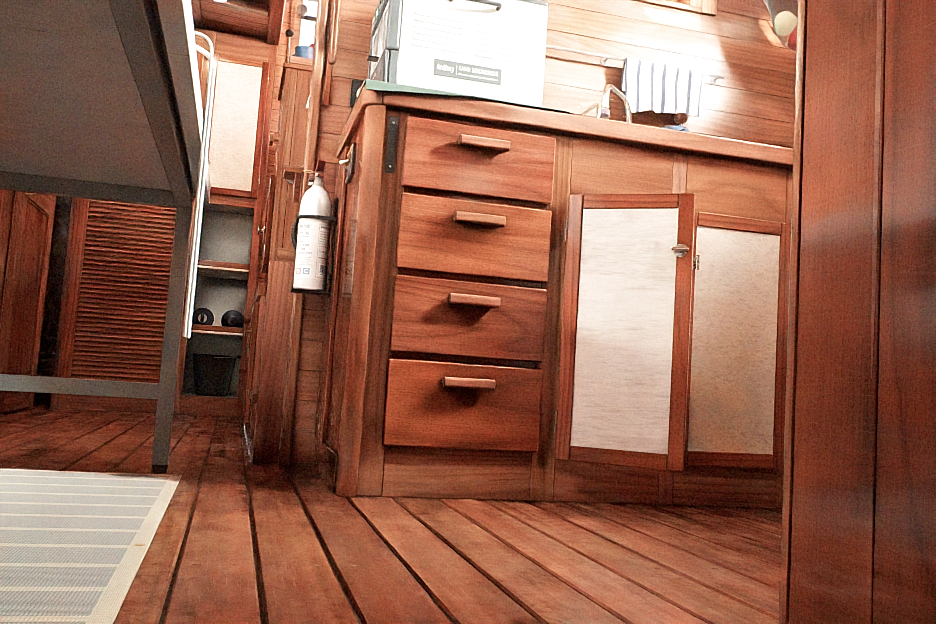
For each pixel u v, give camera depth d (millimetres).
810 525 933
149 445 2731
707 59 2863
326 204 2345
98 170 1955
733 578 1303
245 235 5063
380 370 1950
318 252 2322
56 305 4682
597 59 2754
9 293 3524
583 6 2754
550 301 2072
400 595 1070
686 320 1953
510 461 2017
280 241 3256
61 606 914
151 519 1445
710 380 2156
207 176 1938
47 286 4421
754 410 2184
